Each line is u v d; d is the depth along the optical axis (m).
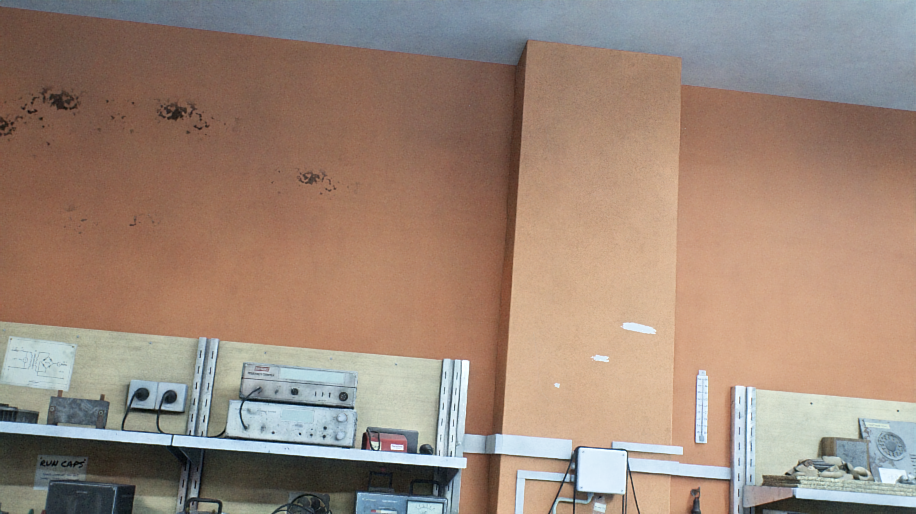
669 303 3.000
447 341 3.124
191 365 2.992
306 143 3.214
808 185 3.372
